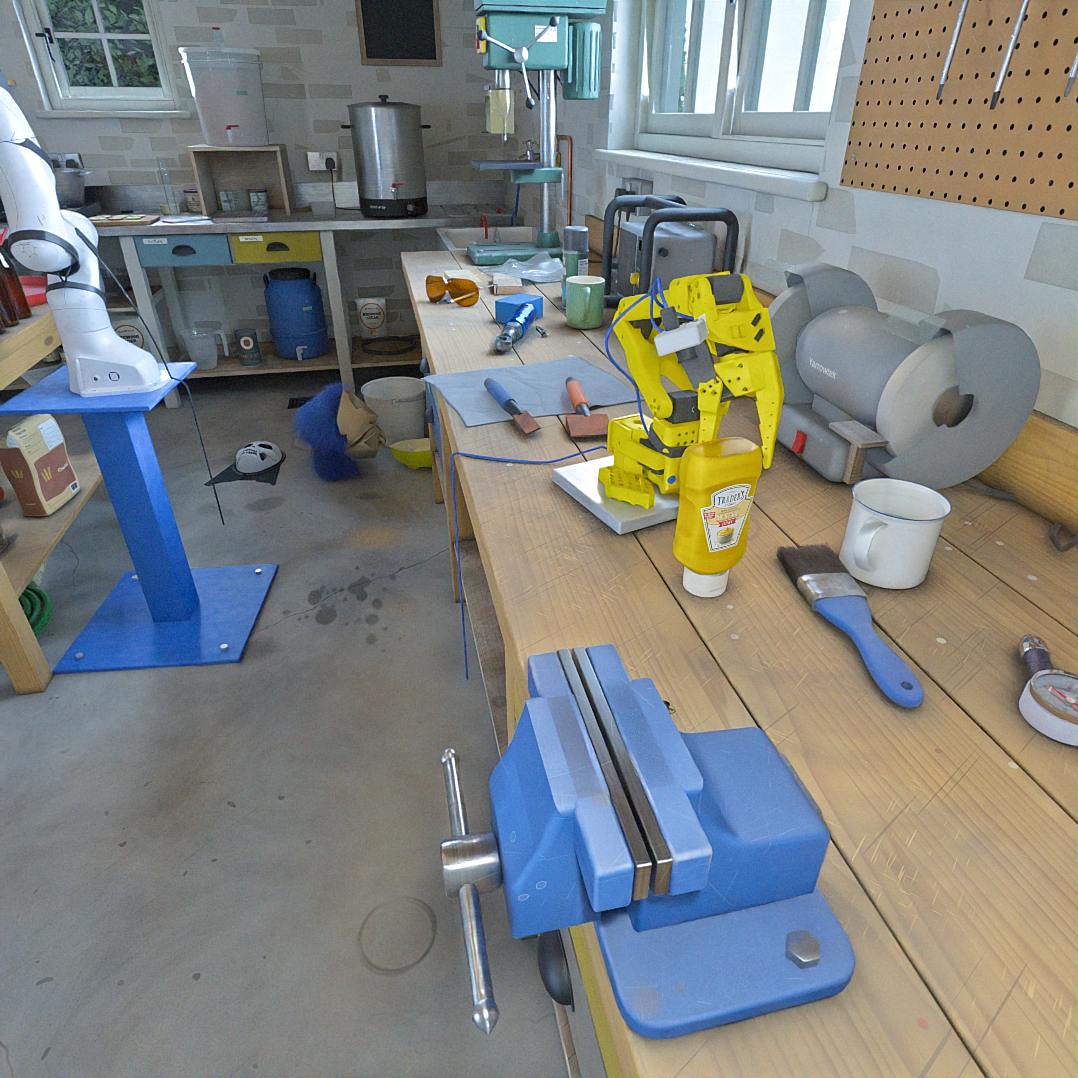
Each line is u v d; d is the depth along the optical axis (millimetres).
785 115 1438
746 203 1421
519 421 1019
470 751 1675
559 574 705
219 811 1529
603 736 364
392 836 1477
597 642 615
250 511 2680
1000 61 800
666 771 337
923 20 901
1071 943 393
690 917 382
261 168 3629
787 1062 343
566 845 330
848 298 961
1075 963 384
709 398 631
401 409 3076
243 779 1602
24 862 1423
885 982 374
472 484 876
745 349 629
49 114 3342
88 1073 1111
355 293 4067
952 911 408
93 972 1242
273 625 2084
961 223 908
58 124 3396
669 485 759
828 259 1183
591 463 890
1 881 1388
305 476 2940
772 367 612
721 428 1035
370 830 1489
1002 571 714
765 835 366
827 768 498
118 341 1711
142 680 1881
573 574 706
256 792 1572
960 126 864
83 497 2344
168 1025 1170
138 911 1337
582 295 1470
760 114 1528
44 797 1558
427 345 1409
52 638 2029
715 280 624
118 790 1575
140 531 1920
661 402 715
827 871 429
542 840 330
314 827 1495
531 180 2117
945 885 422
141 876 1398
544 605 661
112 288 3533
